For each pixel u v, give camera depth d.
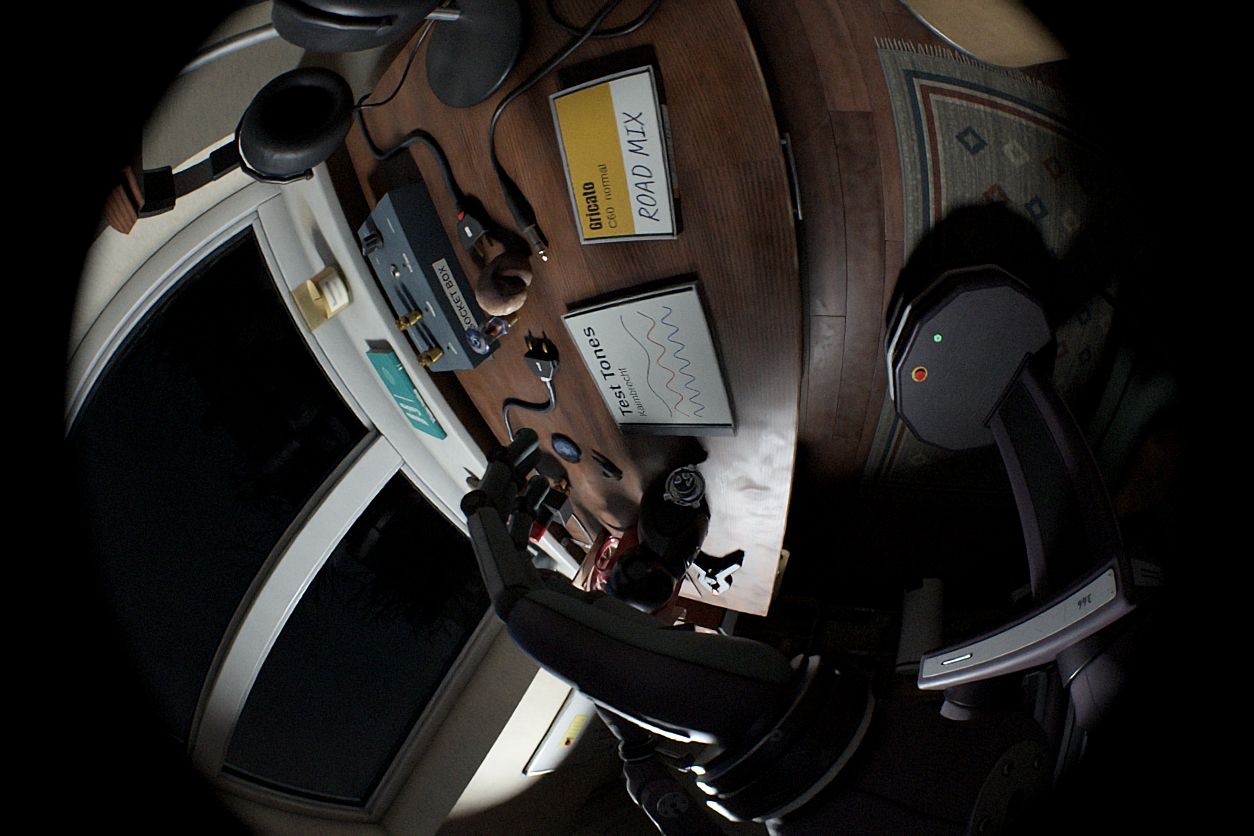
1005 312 0.414
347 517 0.440
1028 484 0.365
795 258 0.170
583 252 0.230
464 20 0.095
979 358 0.524
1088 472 0.174
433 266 0.262
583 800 0.847
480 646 0.703
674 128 0.143
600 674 0.076
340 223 0.247
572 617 0.090
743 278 0.195
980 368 0.536
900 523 1.350
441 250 0.266
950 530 1.193
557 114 0.148
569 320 0.272
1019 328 0.404
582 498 0.539
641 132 0.140
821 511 1.571
